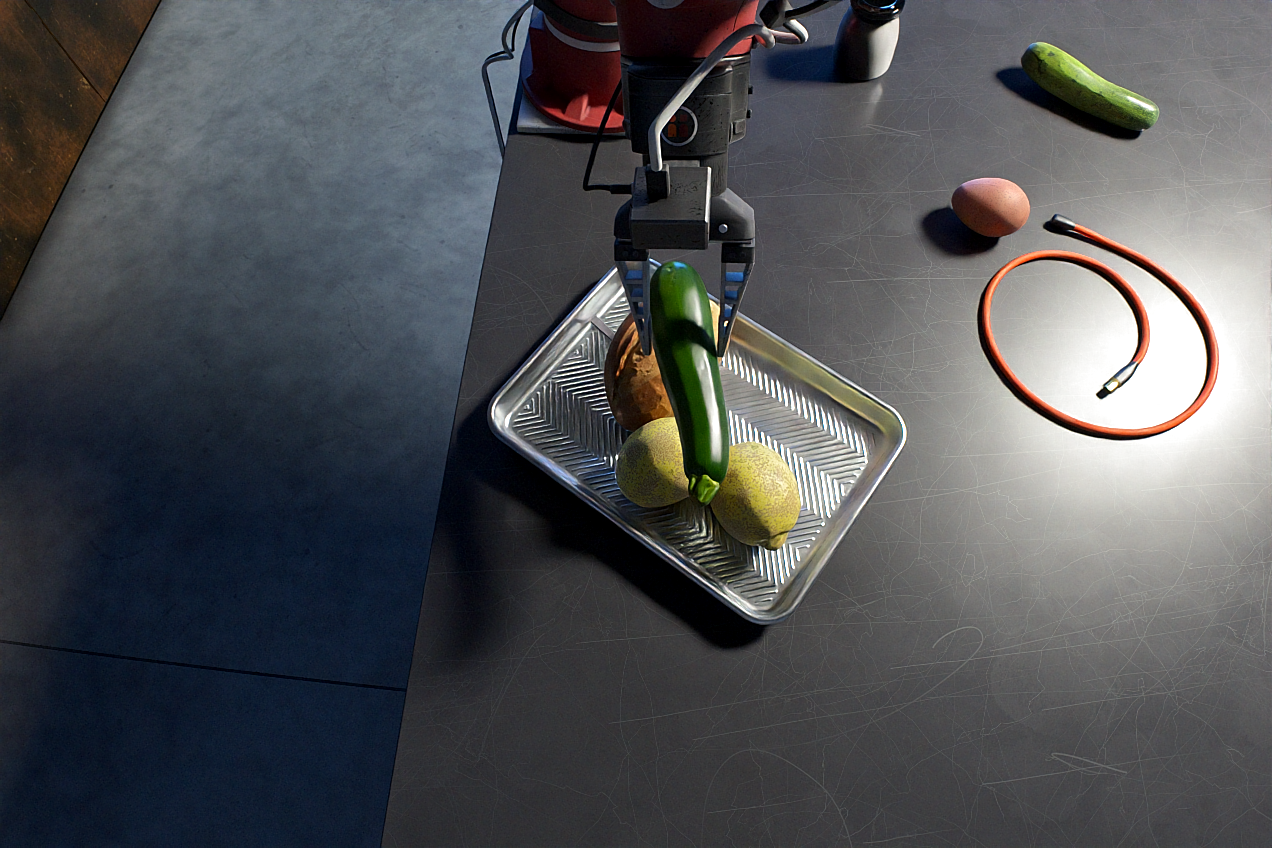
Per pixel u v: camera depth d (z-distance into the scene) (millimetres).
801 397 753
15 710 1466
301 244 1904
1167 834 592
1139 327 780
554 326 792
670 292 602
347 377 1751
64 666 1500
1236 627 656
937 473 721
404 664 1495
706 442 561
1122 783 609
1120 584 675
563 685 651
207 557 1587
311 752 1431
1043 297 796
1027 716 632
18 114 1821
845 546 695
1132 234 827
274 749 1434
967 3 978
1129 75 924
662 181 410
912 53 942
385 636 1517
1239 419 736
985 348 773
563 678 654
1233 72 926
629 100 461
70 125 1992
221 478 1658
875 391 756
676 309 597
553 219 847
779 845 599
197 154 2036
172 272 1881
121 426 1713
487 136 2033
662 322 600
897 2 844
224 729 1449
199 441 1694
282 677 1488
